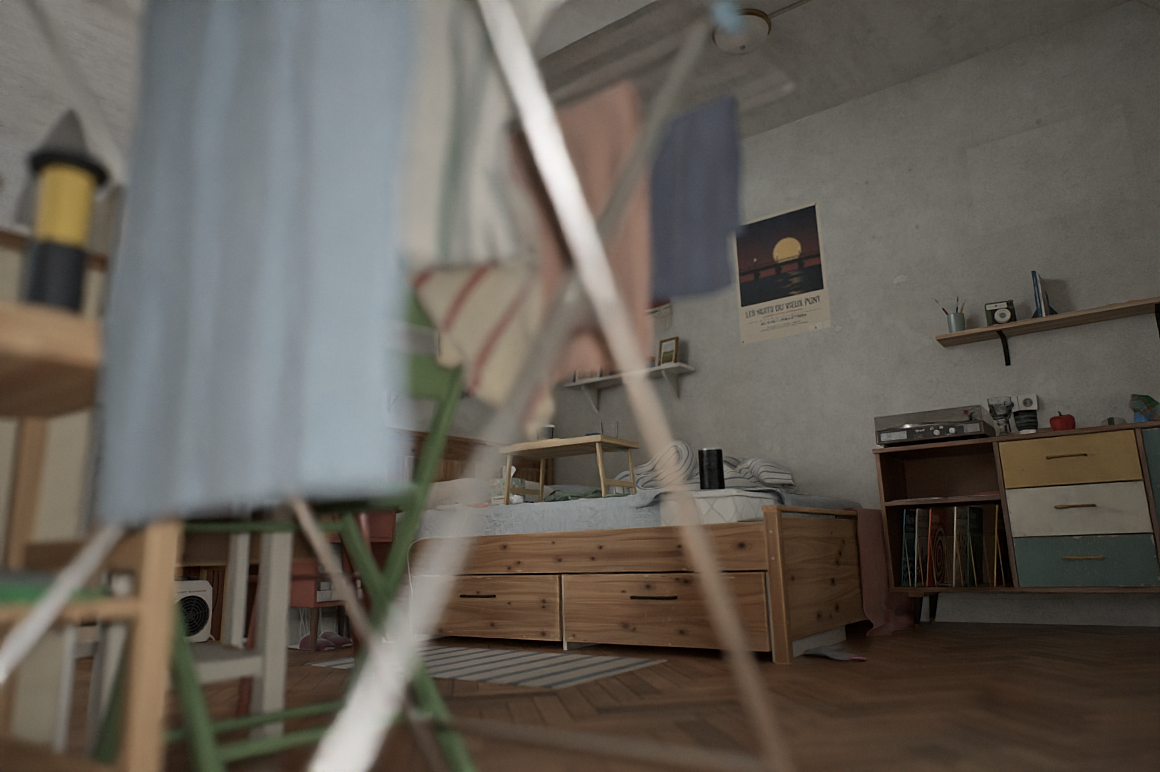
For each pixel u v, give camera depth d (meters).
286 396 0.525
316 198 0.529
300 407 0.498
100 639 1.244
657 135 0.718
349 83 0.534
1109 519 2.762
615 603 2.691
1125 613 3.025
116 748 1.086
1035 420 2.994
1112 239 3.264
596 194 1.013
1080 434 2.875
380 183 0.502
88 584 3.094
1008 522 2.947
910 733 1.416
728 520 2.526
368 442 0.471
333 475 0.476
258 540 1.652
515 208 0.849
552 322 0.546
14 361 0.796
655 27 3.439
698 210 1.083
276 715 1.267
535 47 3.131
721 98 1.094
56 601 0.671
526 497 3.620
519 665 2.420
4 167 4.183
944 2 3.338
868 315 3.823
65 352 0.788
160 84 0.719
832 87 3.931
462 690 2.022
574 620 2.781
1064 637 2.721
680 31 3.471
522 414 0.496
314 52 0.555
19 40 3.395
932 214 3.719
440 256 0.764
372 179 0.507
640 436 4.496
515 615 2.943
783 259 4.134
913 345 3.674
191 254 0.618
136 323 0.669
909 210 3.787
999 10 3.399
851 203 3.967
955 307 3.590
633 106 1.042
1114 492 2.766
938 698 1.725
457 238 0.731
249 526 1.283
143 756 0.788
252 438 0.530
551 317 0.551
